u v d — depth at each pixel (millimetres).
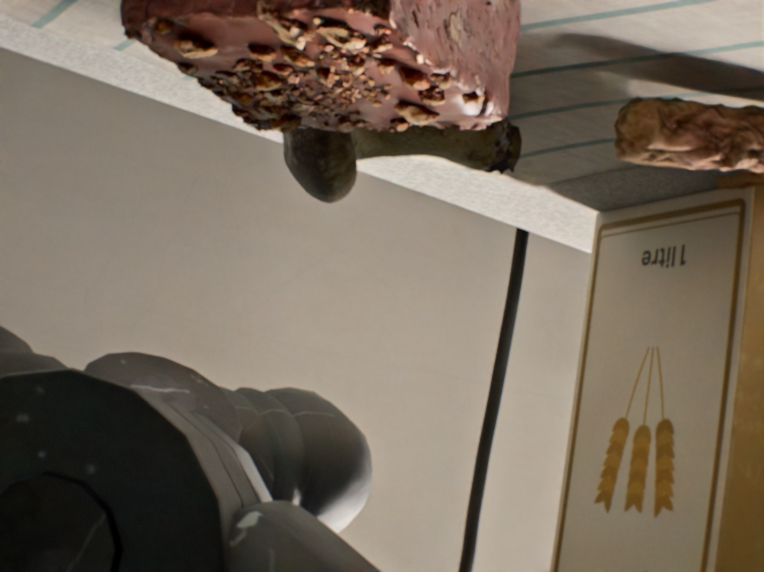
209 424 58
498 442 539
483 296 538
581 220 405
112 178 434
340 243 494
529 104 301
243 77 211
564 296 569
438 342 522
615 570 345
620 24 245
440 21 192
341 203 495
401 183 395
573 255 574
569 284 571
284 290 476
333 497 91
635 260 369
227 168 464
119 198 436
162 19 194
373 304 502
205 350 454
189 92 334
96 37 291
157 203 445
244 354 464
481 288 538
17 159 413
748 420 323
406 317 512
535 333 556
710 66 259
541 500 553
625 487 350
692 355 338
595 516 358
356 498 93
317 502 90
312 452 90
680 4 231
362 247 500
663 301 354
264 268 471
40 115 419
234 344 462
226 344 459
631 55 260
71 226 424
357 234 499
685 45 250
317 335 485
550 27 253
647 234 367
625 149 266
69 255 423
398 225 512
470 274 535
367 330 499
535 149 334
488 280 541
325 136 275
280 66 202
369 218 503
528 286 555
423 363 516
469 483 527
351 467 92
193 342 451
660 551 331
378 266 505
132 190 439
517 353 549
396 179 391
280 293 475
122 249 436
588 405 373
